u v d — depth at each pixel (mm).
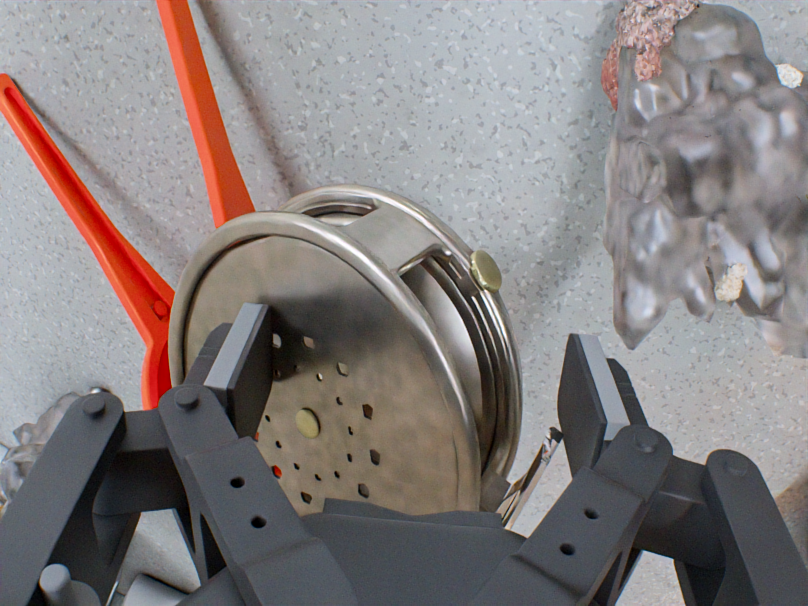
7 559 88
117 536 121
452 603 94
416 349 148
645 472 120
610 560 98
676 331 281
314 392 169
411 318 144
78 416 119
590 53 224
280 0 232
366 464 167
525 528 372
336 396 166
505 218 266
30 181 298
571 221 261
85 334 350
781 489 323
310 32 237
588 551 96
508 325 174
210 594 91
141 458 122
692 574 124
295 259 158
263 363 162
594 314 283
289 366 171
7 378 391
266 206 283
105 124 273
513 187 258
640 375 297
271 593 82
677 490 124
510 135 246
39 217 310
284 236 155
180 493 128
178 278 314
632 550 130
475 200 264
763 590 96
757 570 99
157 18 243
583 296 279
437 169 259
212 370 139
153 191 288
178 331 184
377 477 166
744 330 274
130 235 305
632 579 385
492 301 168
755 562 101
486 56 232
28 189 301
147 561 483
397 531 106
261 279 166
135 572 499
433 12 226
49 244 318
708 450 316
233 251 167
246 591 87
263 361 162
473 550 103
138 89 261
